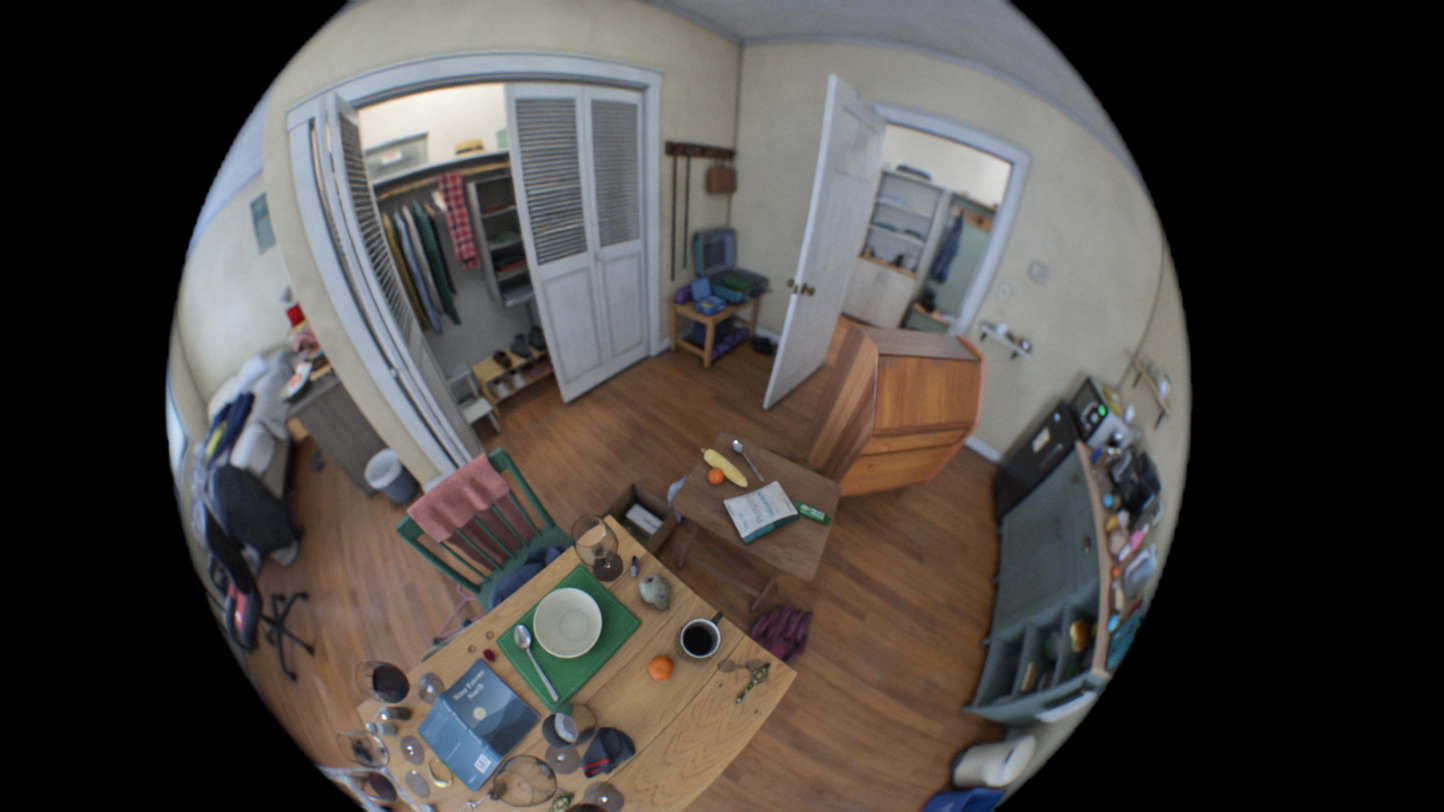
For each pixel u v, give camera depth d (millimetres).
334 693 493
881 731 705
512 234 1668
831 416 1370
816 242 1425
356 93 391
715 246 2510
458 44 563
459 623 1032
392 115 857
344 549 1125
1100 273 677
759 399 2277
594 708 441
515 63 781
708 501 921
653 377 2440
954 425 1135
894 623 1076
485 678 441
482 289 1934
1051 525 814
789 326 1715
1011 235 1105
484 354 2186
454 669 443
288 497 1224
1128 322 571
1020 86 483
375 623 895
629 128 1442
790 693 910
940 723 638
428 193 1311
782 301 2606
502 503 880
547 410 2125
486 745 314
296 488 1305
